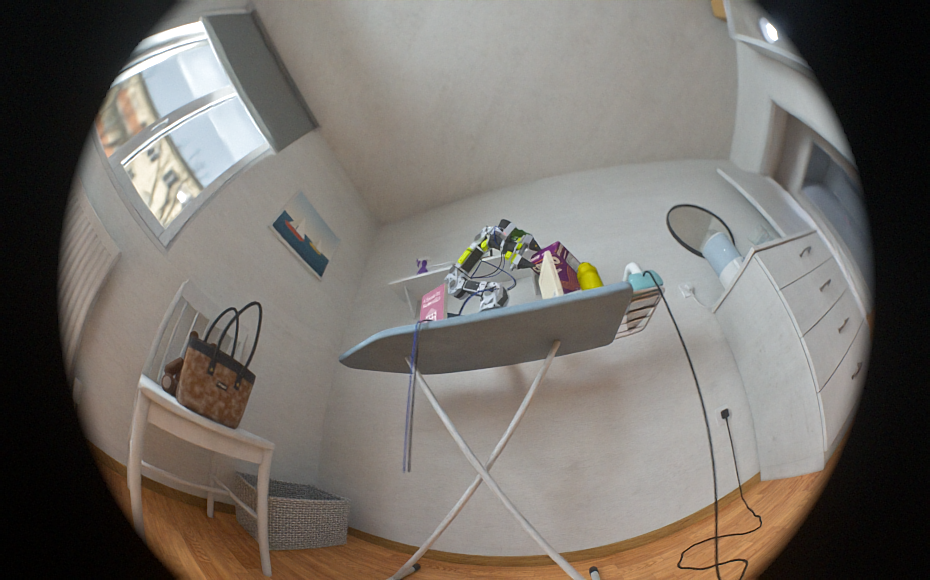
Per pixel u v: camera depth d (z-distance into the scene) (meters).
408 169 1.870
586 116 1.457
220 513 0.316
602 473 0.654
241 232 0.873
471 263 1.083
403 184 1.980
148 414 0.135
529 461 0.784
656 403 0.726
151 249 0.375
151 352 0.297
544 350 0.821
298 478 0.823
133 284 0.284
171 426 0.185
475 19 0.932
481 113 1.512
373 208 2.157
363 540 0.667
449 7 0.853
